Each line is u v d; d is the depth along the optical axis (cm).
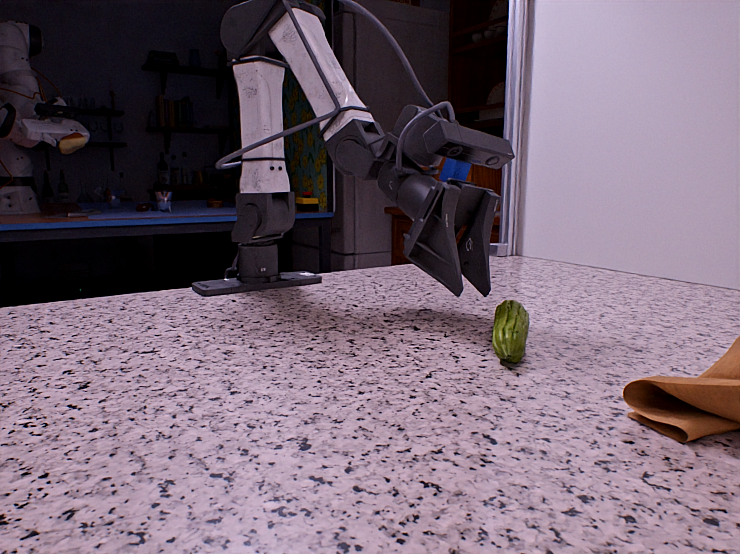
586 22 102.2
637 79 95.0
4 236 167.7
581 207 106.9
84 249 457.4
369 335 60.9
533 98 114.1
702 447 35.8
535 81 113.3
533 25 112.4
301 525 27.9
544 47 110.6
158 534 27.2
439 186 62.2
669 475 32.5
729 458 34.4
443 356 53.8
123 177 464.6
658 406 40.6
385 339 59.4
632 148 97.0
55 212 217.8
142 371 49.8
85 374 49.0
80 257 456.8
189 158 490.3
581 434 37.6
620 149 98.9
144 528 27.6
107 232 181.4
